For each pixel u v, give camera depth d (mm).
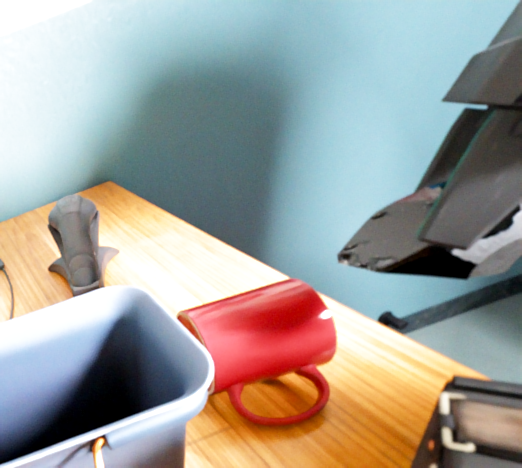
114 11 763
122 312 315
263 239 1122
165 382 279
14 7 722
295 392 366
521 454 139
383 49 936
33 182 880
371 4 881
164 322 273
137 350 322
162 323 275
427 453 175
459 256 237
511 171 211
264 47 865
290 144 994
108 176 916
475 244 238
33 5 727
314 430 335
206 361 233
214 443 347
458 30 960
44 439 369
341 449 319
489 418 148
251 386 382
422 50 961
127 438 224
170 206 996
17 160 848
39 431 362
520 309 1463
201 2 793
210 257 565
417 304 1430
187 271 554
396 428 322
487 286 1463
